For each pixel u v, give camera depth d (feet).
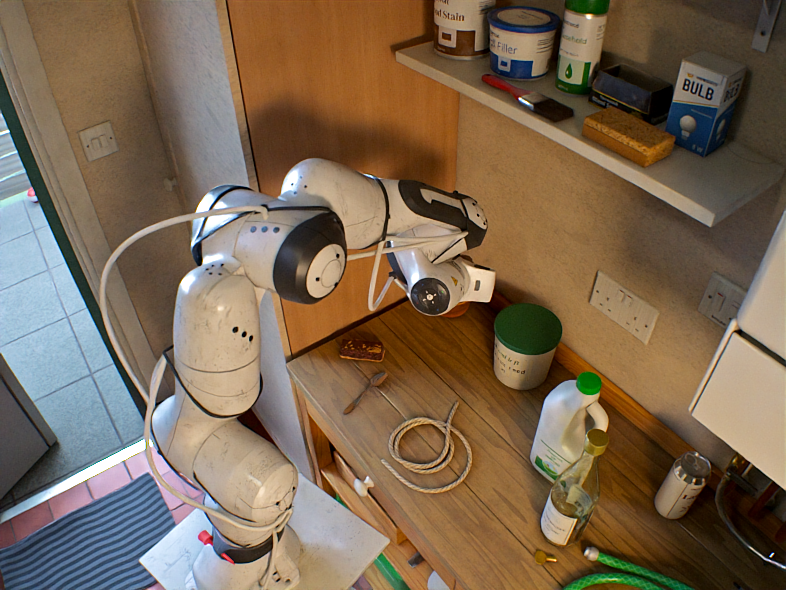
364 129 3.869
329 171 2.550
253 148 3.461
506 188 4.227
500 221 4.443
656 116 2.719
